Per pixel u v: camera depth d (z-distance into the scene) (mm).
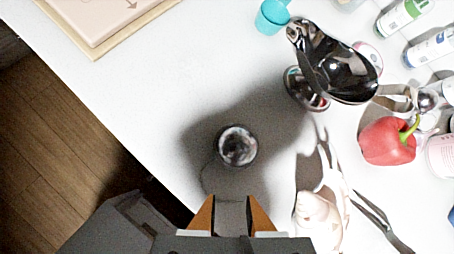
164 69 301
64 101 1064
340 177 295
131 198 691
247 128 290
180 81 304
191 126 297
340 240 260
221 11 342
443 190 412
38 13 268
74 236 399
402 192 379
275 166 319
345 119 369
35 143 995
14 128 980
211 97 312
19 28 259
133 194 800
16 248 902
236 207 294
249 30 349
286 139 331
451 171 377
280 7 342
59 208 976
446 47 369
